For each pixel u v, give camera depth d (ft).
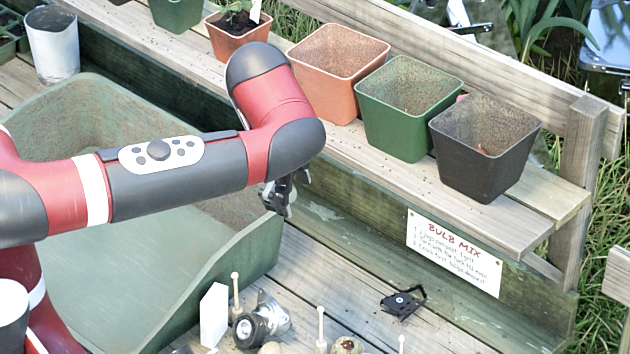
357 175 7.538
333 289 7.222
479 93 6.283
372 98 6.233
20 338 4.999
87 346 6.576
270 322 6.770
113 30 7.490
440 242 7.245
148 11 7.621
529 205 6.132
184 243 7.526
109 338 6.896
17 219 4.757
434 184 6.261
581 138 6.099
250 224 6.851
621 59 12.090
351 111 6.617
